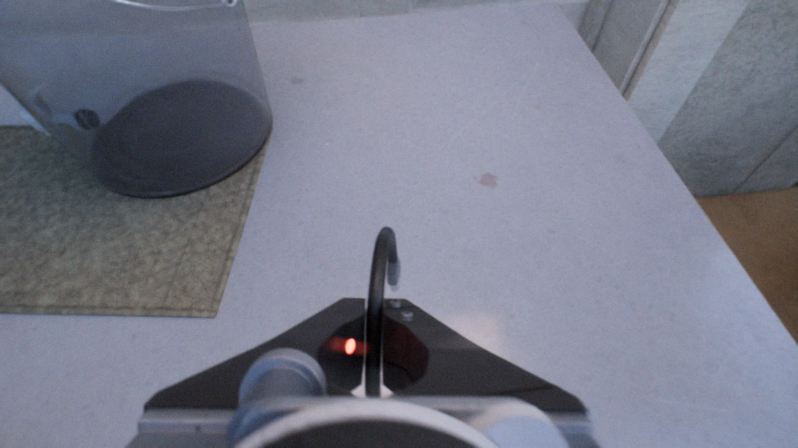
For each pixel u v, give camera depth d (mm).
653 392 373
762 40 973
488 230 483
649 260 455
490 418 61
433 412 58
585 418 84
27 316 430
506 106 618
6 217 504
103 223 496
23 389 386
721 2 852
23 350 408
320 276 451
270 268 458
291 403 64
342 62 695
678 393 372
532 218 492
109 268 458
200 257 464
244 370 98
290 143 579
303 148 572
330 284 445
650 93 1024
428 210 503
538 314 420
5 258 468
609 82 648
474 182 528
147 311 426
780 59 1024
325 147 573
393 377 139
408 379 130
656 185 519
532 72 667
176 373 392
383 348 145
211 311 424
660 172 532
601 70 667
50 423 368
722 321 411
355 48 720
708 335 403
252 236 485
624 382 379
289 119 610
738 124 1194
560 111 608
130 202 514
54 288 444
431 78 663
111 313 425
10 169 553
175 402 83
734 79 1058
